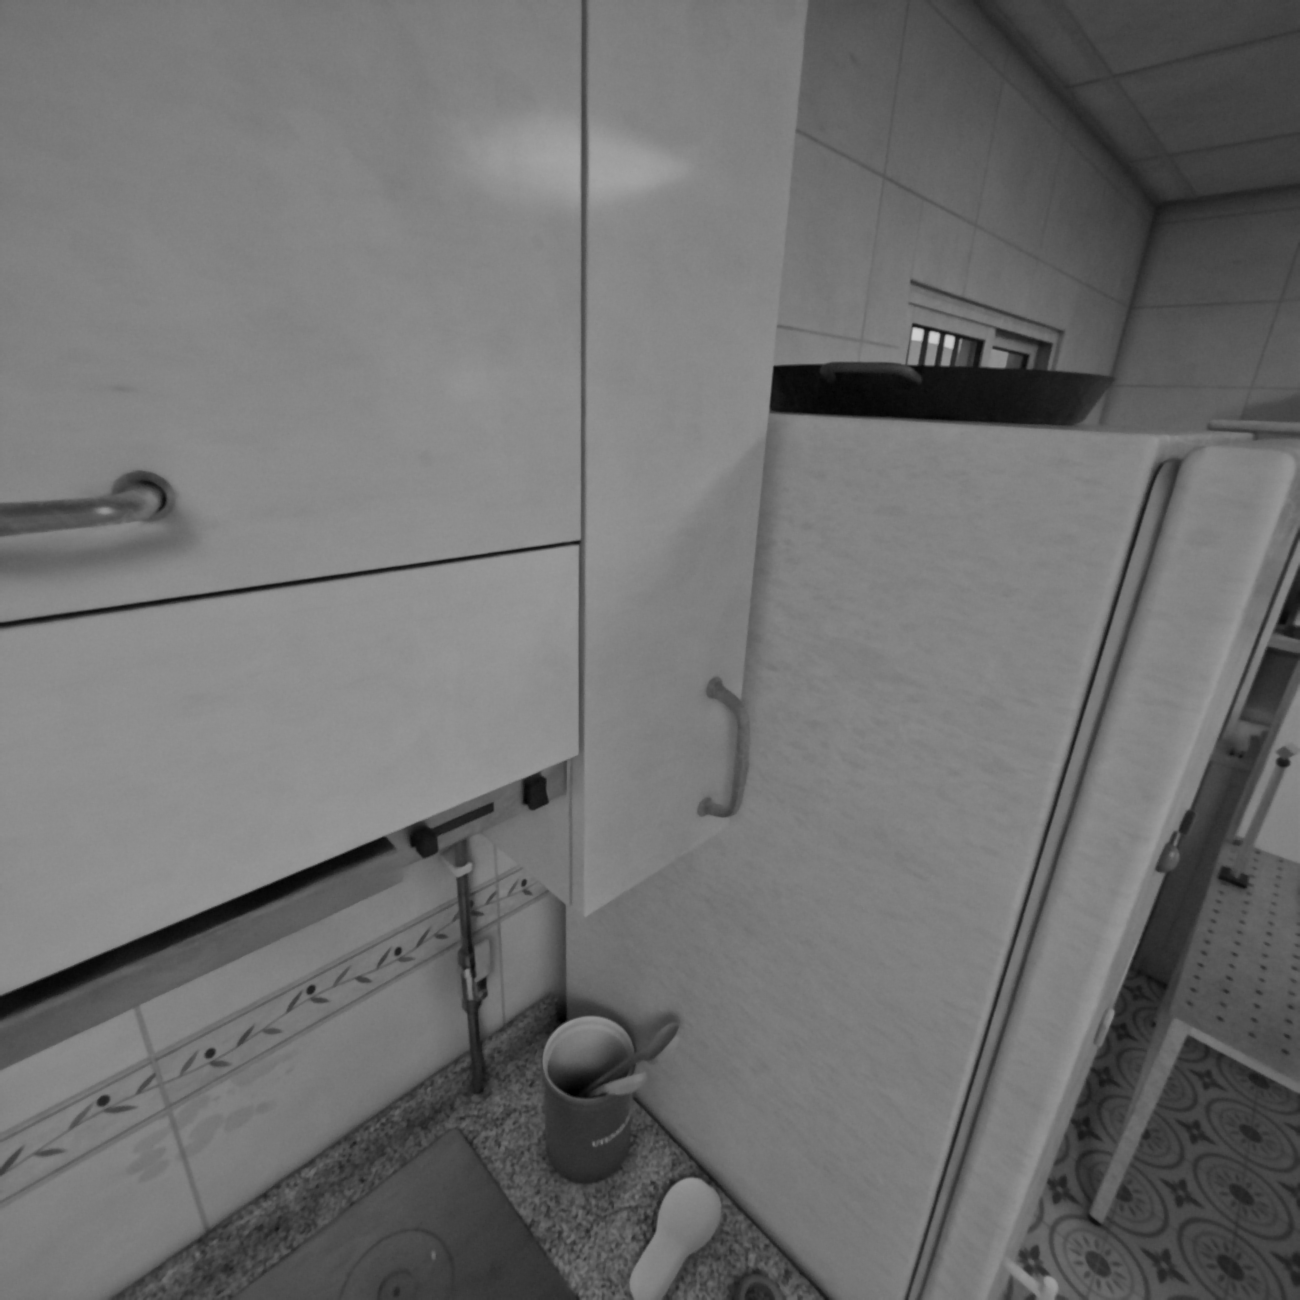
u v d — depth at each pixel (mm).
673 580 529
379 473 344
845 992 661
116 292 255
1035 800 489
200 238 268
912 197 1194
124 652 290
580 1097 875
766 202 485
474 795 450
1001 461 454
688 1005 853
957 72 1184
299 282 296
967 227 1363
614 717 525
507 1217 833
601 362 422
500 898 956
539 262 374
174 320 269
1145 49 1293
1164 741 424
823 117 975
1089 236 1859
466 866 836
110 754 297
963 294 1433
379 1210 835
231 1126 755
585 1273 788
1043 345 1970
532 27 336
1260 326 2107
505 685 443
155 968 329
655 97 396
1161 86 1432
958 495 479
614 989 974
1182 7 1157
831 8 926
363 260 311
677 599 539
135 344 263
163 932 342
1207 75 1378
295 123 279
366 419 332
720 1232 833
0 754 271
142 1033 658
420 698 400
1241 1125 1907
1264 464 363
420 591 381
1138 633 422
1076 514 430
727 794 680
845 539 550
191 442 285
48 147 233
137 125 246
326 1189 856
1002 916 527
